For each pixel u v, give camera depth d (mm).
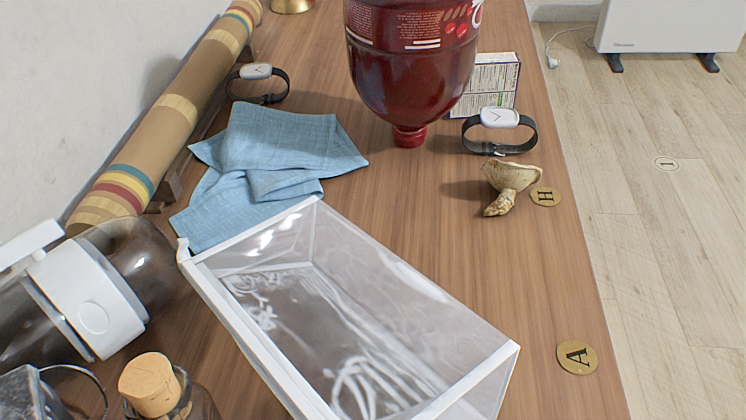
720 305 1379
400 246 502
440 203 543
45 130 485
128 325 397
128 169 503
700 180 1736
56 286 371
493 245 497
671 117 2003
